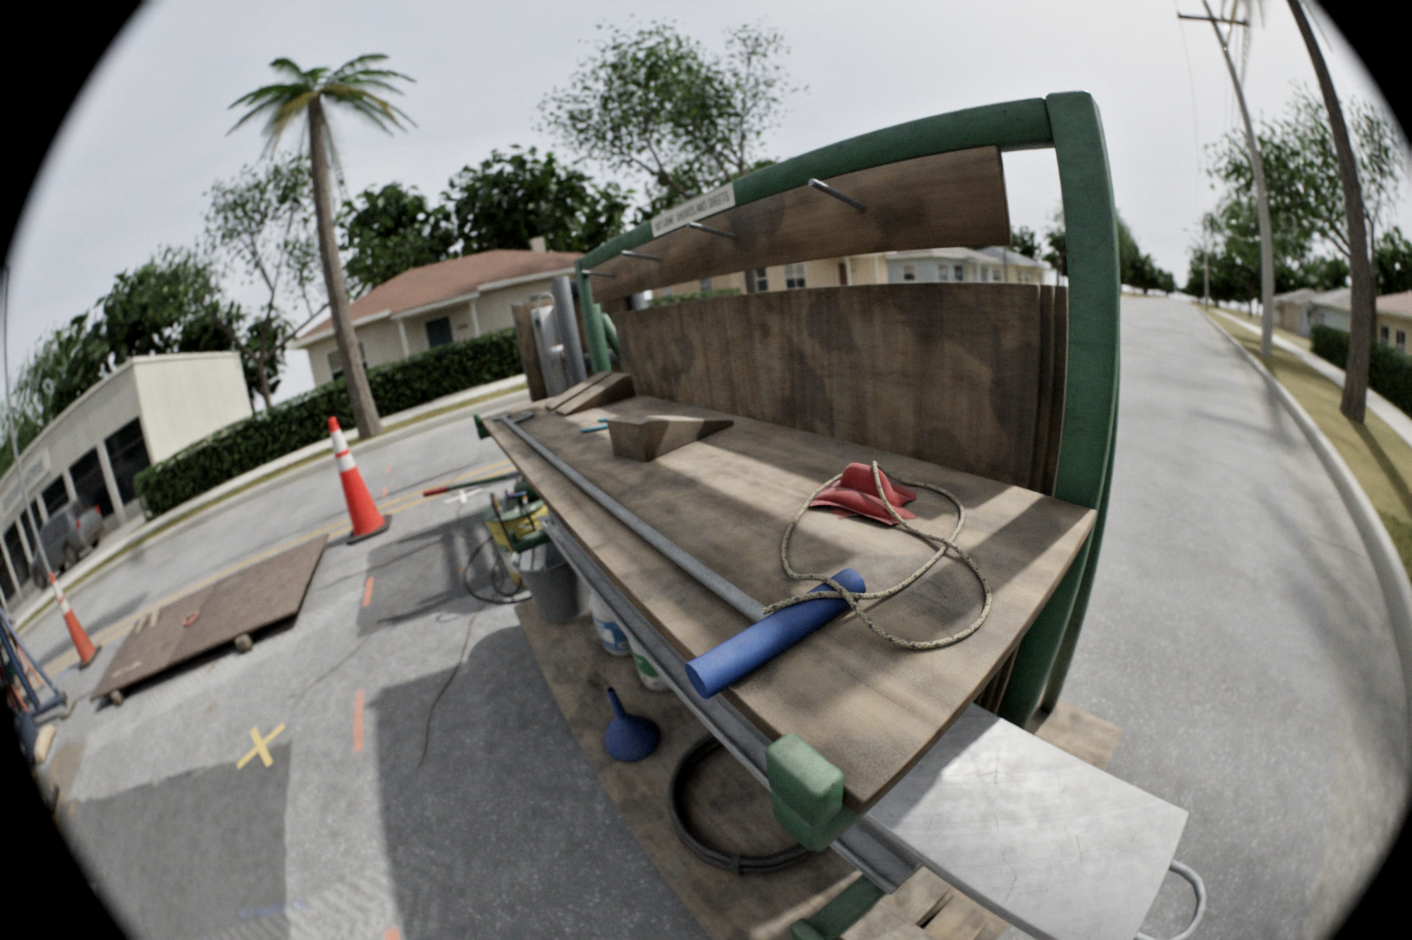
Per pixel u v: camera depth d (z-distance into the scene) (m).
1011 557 0.348
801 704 0.254
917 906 0.529
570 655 1.416
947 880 0.296
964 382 0.546
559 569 1.481
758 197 0.640
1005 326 0.472
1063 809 0.309
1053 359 0.463
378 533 2.771
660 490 0.584
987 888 0.265
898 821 0.360
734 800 0.893
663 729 1.111
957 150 0.379
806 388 0.797
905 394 0.631
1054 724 0.879
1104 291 0.314
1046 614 0.468
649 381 1.299
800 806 0.192
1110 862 0.232
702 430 0.765
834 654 0.288
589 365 1.934
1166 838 0.218
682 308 1.034
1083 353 0.355
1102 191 0.274
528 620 1.611
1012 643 0.268
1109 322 0.321
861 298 0.634
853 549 0.402
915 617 0.307
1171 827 0.225
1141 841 0.233
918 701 0.239
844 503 0.466
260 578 2.042
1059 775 0.347
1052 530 0.371
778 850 0.761
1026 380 0.473
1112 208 0.285
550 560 1.733
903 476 0.528
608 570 0.427
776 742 0.208
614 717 1.160
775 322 0.802
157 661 1.089
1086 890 0.219
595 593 1.077
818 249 0.589
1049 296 0.430
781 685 0.270
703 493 0.558
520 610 1.674
